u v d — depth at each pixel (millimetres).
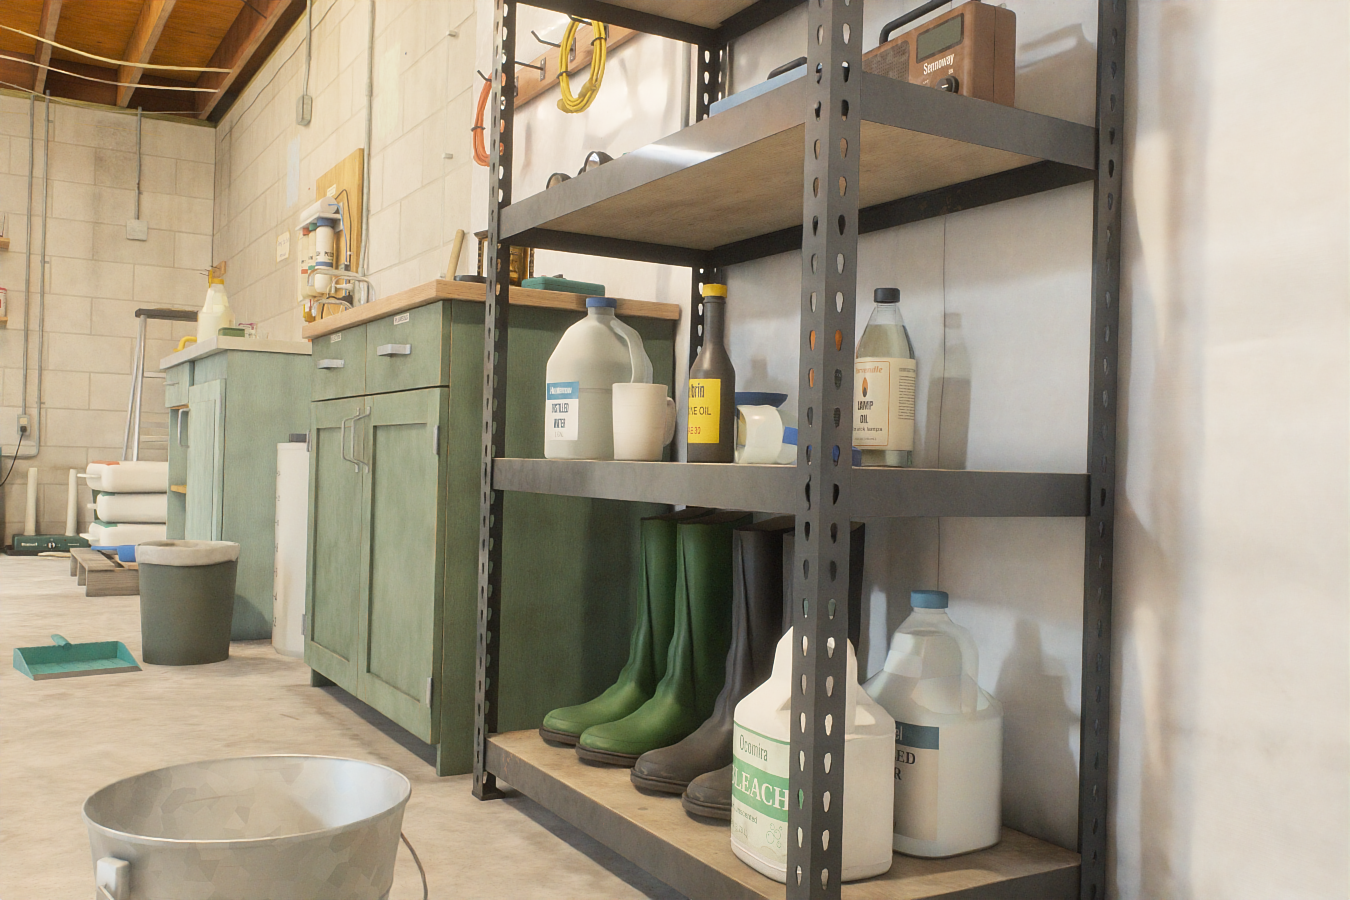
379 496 2351
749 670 1697
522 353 2118
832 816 1185
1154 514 1357
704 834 1448
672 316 2251
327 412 2678
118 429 6546
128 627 3669
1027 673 1513
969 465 1603
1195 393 1315
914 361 1584
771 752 1292
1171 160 1346
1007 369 1555
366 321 2424
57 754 2133
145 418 6614
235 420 3460
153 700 2613
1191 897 1303
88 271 6462
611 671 2215
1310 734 1195
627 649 2231
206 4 5640
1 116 6246
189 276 6723
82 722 2387
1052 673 1477
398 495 2248
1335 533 1175
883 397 1563
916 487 1243
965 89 1366
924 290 1687
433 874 1571
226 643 3140
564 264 2726
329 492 2676
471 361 2069
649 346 2249
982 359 1594
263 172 5638
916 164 1507
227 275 6377
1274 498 1229
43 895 1462
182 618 3037
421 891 1509
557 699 2159
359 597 2428
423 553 2117
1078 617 1443
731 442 1567
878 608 1761
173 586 3028
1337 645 1170
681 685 1827
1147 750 1357
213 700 2629
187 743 2238
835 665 1185
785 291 1984
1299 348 1214
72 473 6218
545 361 2140
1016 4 1558
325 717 2489
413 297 2112
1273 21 1247
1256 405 1251
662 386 1709
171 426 4406
